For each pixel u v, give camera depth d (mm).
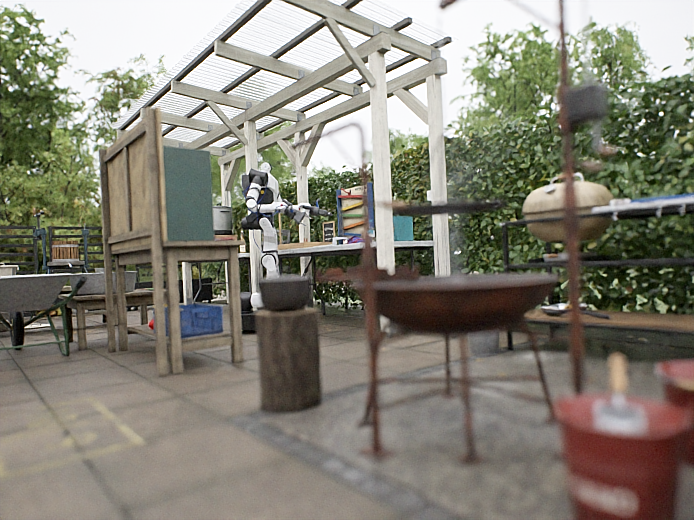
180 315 2955
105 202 3637
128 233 3200
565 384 2207
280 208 4079
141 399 2282
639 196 3036
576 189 1399
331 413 1944
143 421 1950
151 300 4156
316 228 5859
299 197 5742
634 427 1090
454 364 2716
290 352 1976
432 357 2925
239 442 1672
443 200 4121
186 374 2773
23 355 3691
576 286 1401
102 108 17626
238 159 7020
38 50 20268
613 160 3399
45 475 1471
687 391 1320
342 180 5424
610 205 2805
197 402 2189
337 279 2042
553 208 2807
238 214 7688
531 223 2909
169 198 2758
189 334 2988
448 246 4146
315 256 5969
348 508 1193
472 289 1415
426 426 1745
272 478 1379
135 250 3174
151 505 1254
